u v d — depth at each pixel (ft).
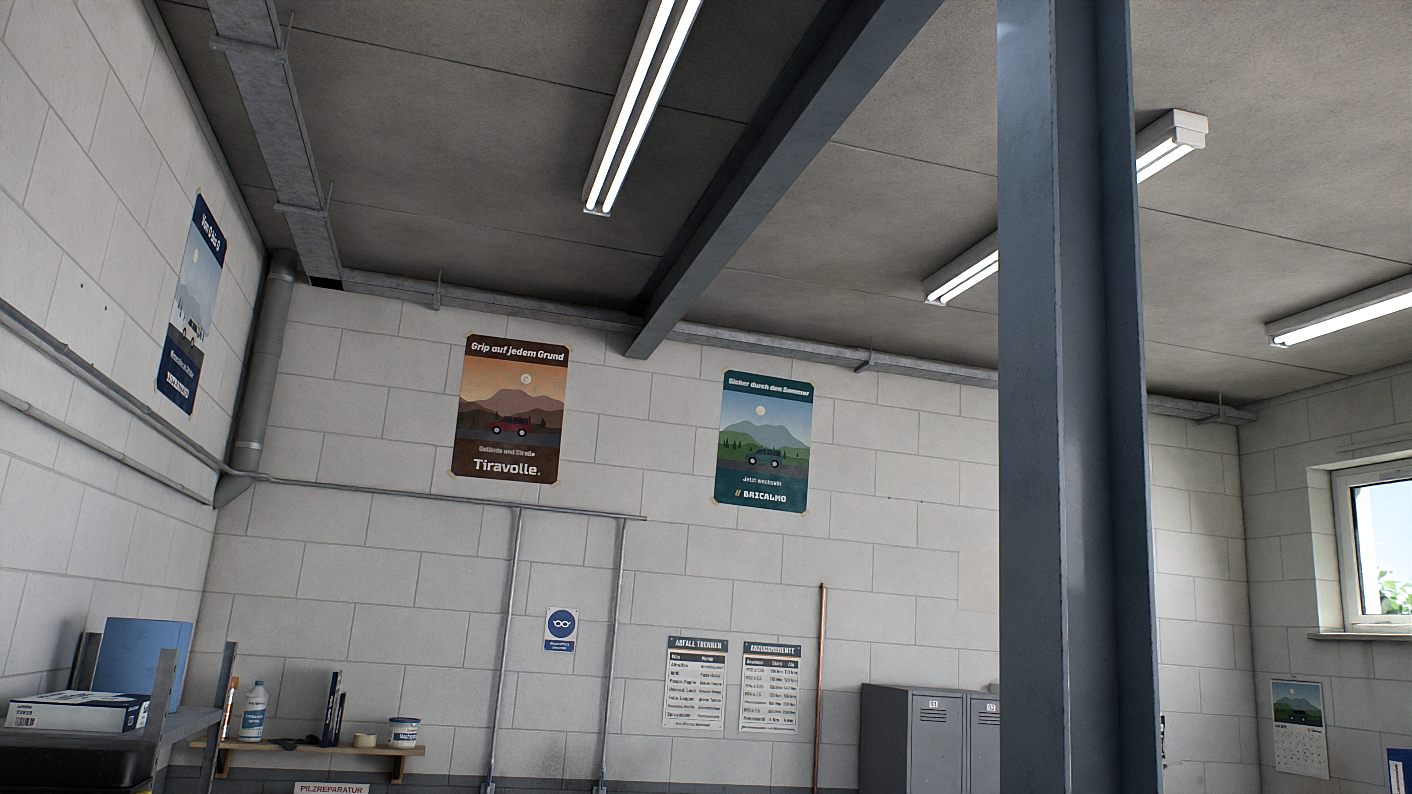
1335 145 9.617
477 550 14.680
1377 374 16.325
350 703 13.746
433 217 12.966
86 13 7.364
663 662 15.063
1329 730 16.302
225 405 13.389
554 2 8.299
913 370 16.817
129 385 9.441
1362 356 15.707
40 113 6.851
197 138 10.501
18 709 7.001
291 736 13.454
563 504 15.186
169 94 9.433
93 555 9.103
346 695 13.755
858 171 10.846
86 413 8.454
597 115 10.070
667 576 15.380
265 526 13.957
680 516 15.654
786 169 9.272
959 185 10.997
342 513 14.277
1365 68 8.386
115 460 9.341
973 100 9.300
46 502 7.872
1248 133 9.518
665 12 7.828
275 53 8.514
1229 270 12.760
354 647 13.921
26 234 6.892
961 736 14.318
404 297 14.938
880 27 7.059
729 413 16.272
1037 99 4.587
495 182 11.773
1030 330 4.382
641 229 12.830
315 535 14.111
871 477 16.726
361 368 14.812
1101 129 4.776
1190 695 17.480
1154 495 18.227
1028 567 4.152
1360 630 16.565
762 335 16.763
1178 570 18.002
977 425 17.525
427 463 14.765
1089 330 4.506
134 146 8.711
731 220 10.488
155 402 10.314
